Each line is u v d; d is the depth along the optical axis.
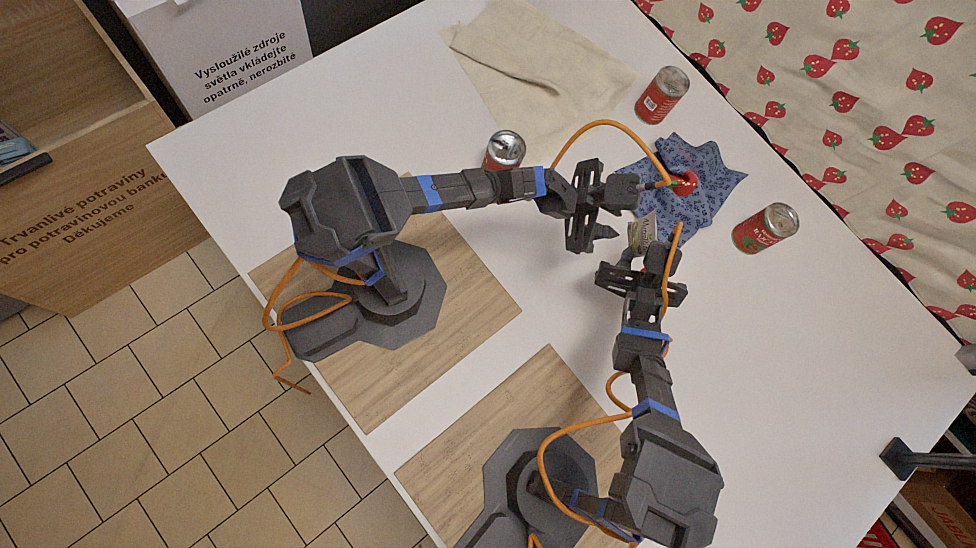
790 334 1.092
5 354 1.676
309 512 1.672
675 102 1.120
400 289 0.842
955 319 1.139
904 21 0.903
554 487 0.749
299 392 1.772
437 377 0.949
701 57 1.253
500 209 1.077
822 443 1.032
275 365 1.786
